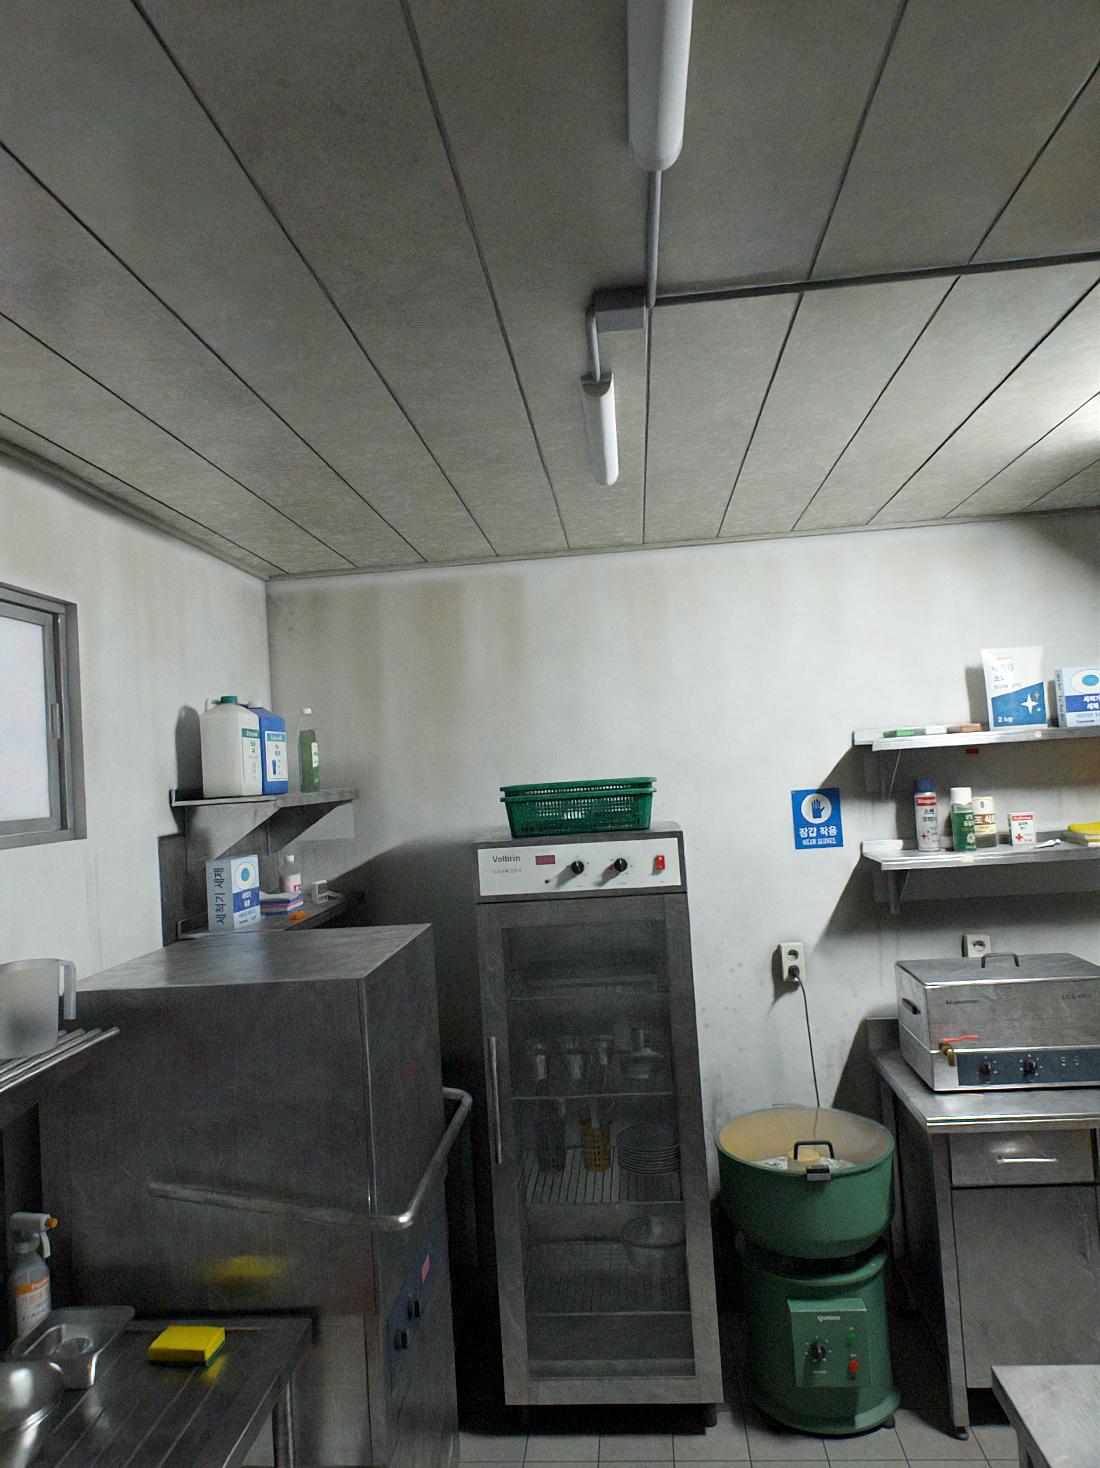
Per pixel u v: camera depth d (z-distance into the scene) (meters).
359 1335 1.837
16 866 1.996
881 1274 2.735
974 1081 2.752
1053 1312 2.592
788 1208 2.627
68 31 0.960
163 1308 1.864
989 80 1.118
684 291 1.572
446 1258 2.416
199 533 2.839
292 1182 1.851
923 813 3.131
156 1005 1.888
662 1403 2.808
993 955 2.919
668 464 2.475
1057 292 1.662
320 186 1.234
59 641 2.256
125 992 1.894
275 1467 1.760
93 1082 1.893
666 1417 2.747
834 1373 2.584
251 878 2.788
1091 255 1.517
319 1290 1.839
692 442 2.317
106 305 1.497
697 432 2.249
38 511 2.156
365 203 1.276
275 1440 1.760
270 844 3.341
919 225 1.419
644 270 1.496
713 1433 2.669
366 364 1.768
